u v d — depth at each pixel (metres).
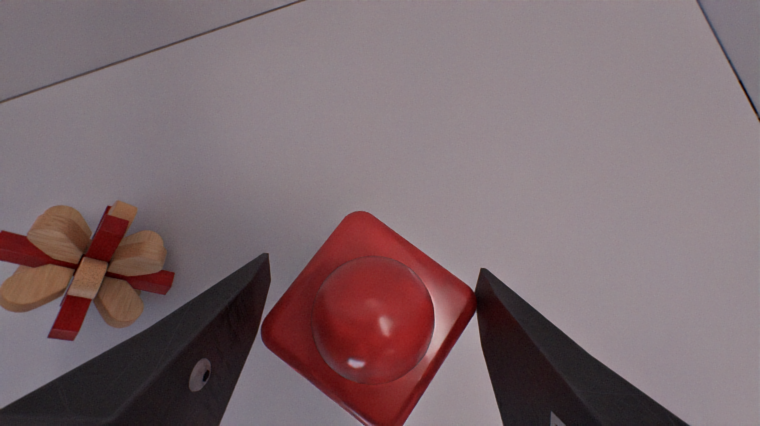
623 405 0.063
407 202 0.239
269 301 0.227
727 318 0.240
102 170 0.231
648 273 0.241
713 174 0.252
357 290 0.083
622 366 0.233
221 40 0.245
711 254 0.245
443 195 0.240
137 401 0.057
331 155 0.240
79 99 0.236
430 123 0.246
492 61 0.253
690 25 0.264
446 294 0.105
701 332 0.238
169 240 0.228
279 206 0.234
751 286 0.244
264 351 0.223
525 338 0.080
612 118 0.253
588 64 0.257
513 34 0.256
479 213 0.240
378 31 0.252
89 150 0.232
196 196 0.232
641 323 0.237
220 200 0.233
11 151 0.230
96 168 0.231
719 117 0.257
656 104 0.256
